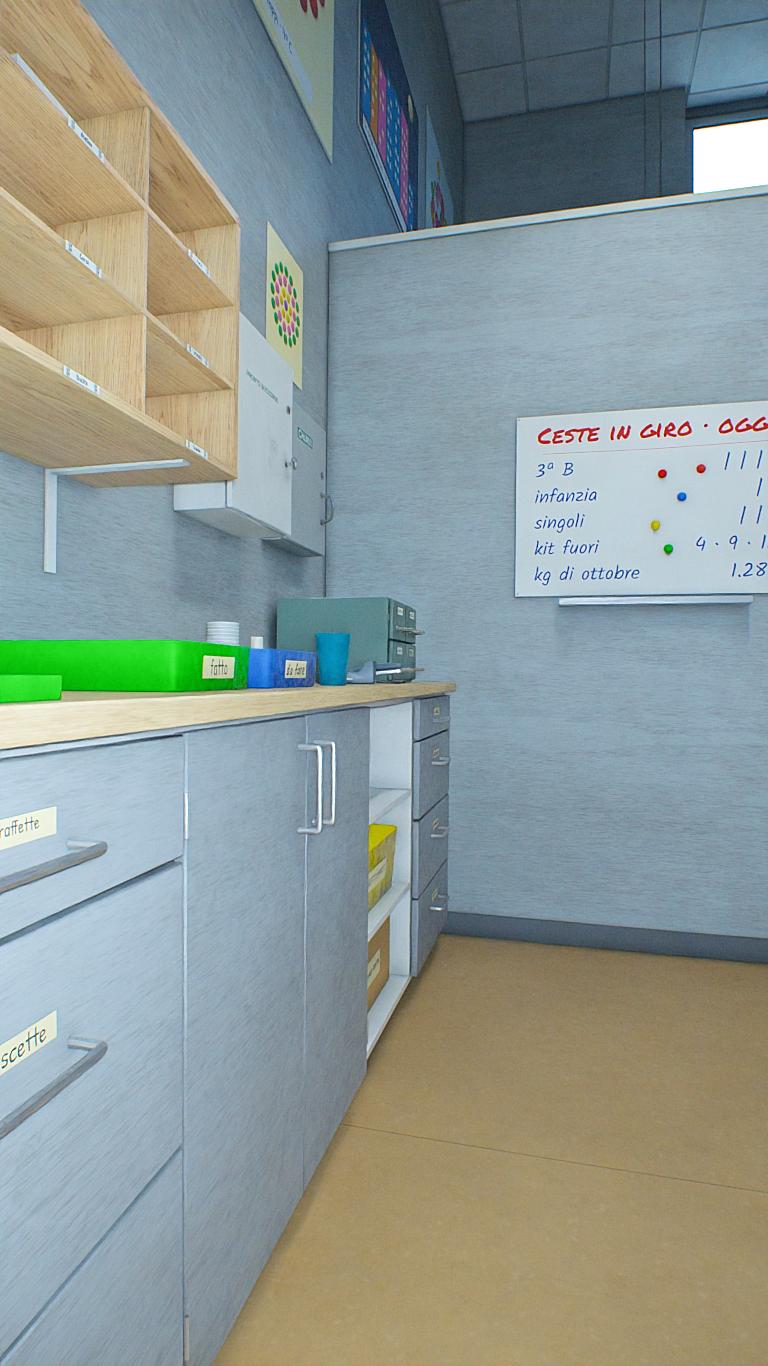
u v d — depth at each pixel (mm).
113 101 1044
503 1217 1247
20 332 1107
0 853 542
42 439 1127
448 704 2486
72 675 944
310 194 2552
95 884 651
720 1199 1290
